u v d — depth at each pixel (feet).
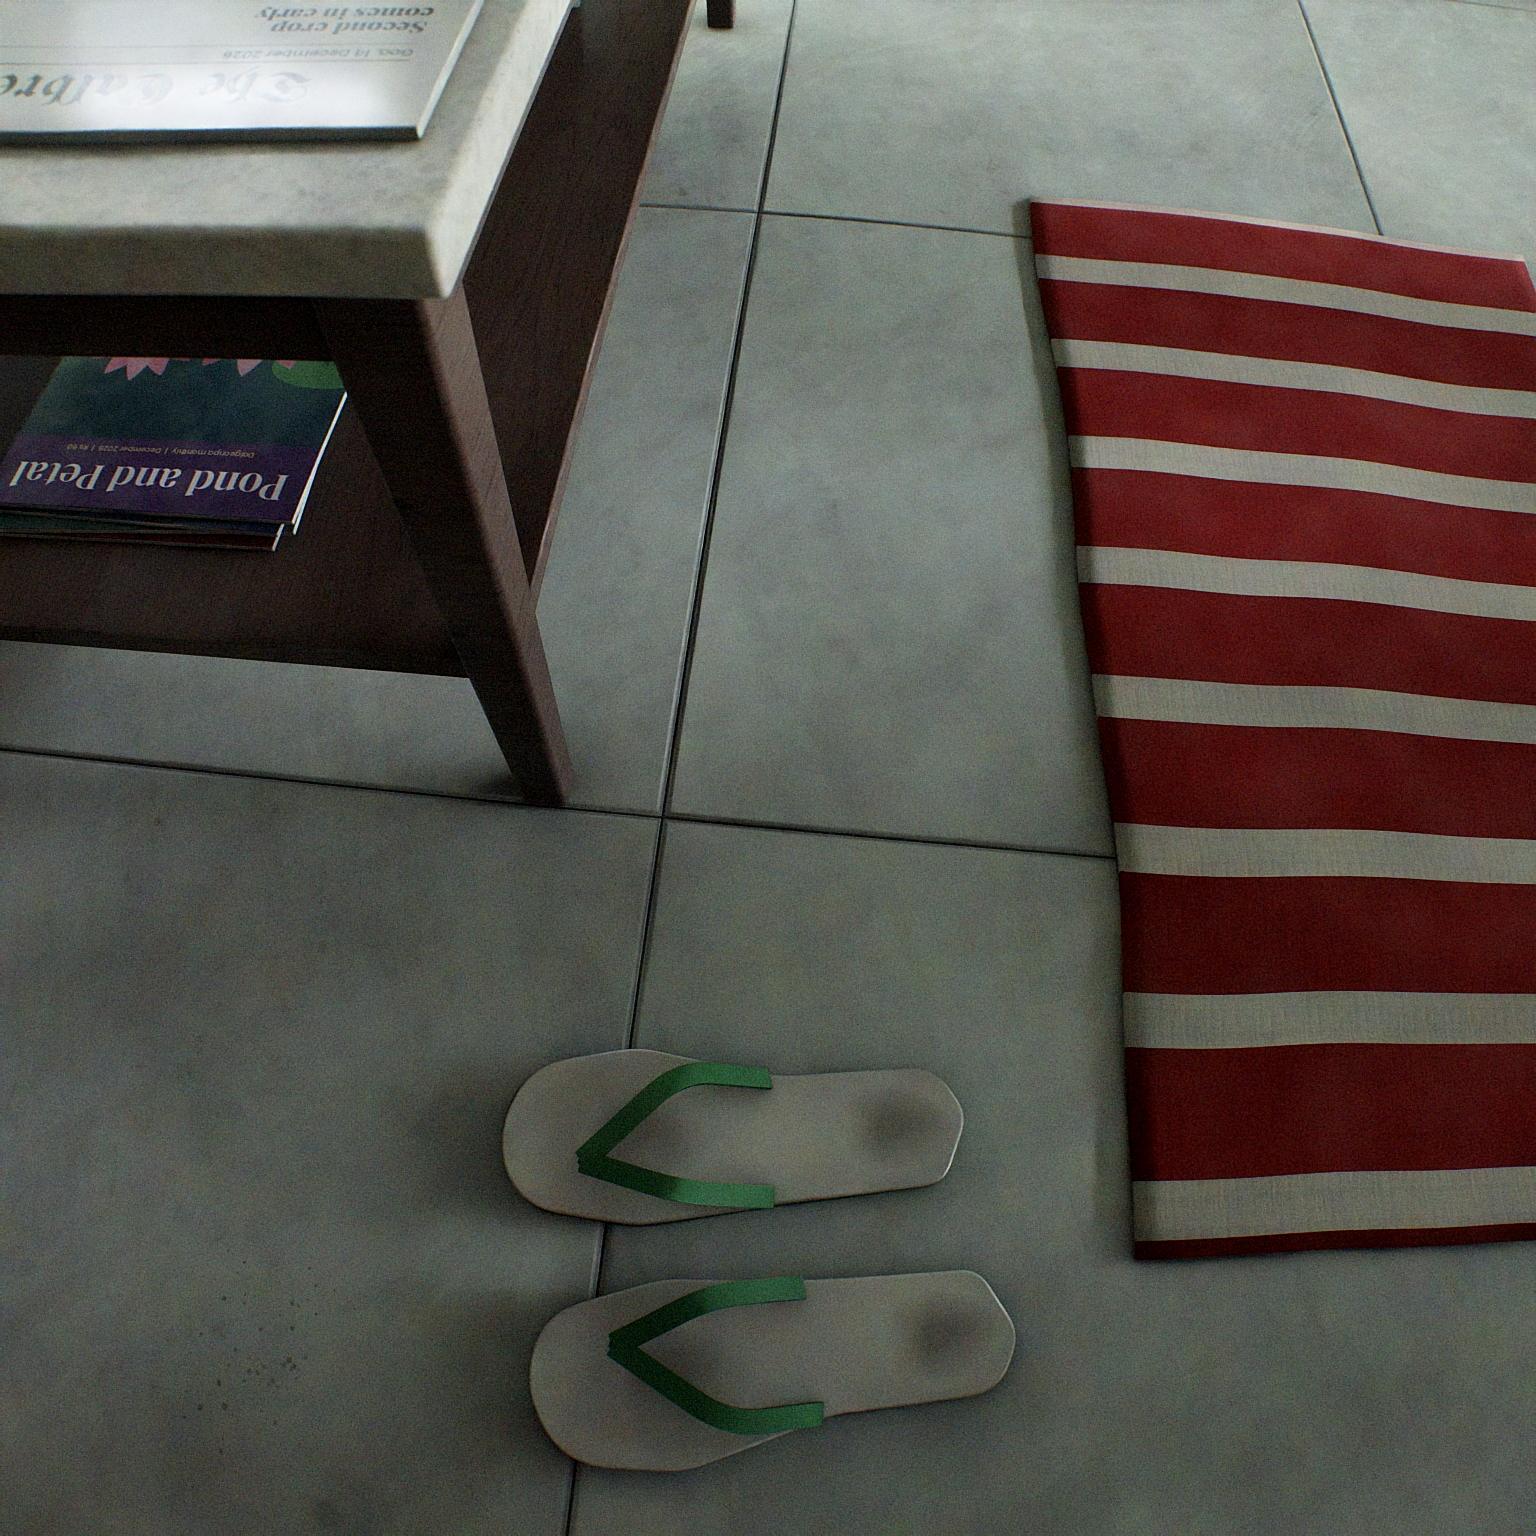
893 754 2.444
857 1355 1.853
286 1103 2.065
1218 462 2.847
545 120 2.700
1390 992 2.207
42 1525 1.706
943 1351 1.858
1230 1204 2.006
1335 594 2.666
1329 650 2.590
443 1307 1.910
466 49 1.215
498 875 2.293
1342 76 3.807
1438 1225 1.985
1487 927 2.276
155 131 1.119
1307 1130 2.070
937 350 3.013
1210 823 2.366
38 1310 1.863
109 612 1.987
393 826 2.336
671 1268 1.958
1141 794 2.393
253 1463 1.769
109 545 2.059
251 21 1.221
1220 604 2.635
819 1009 2.186
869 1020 2.178
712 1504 1.775
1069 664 2.561
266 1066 2.095
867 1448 1.824
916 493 2.776
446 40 1.196
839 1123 2.039
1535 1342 1.901
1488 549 2.756
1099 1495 1.790
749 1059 2.138
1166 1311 1.935
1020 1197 2.029
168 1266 1.914
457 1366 1.864
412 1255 1.949
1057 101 3.619
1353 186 3.479
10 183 1.101
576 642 2.553
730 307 3.071
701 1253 1.972
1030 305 3.114
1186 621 2.604
